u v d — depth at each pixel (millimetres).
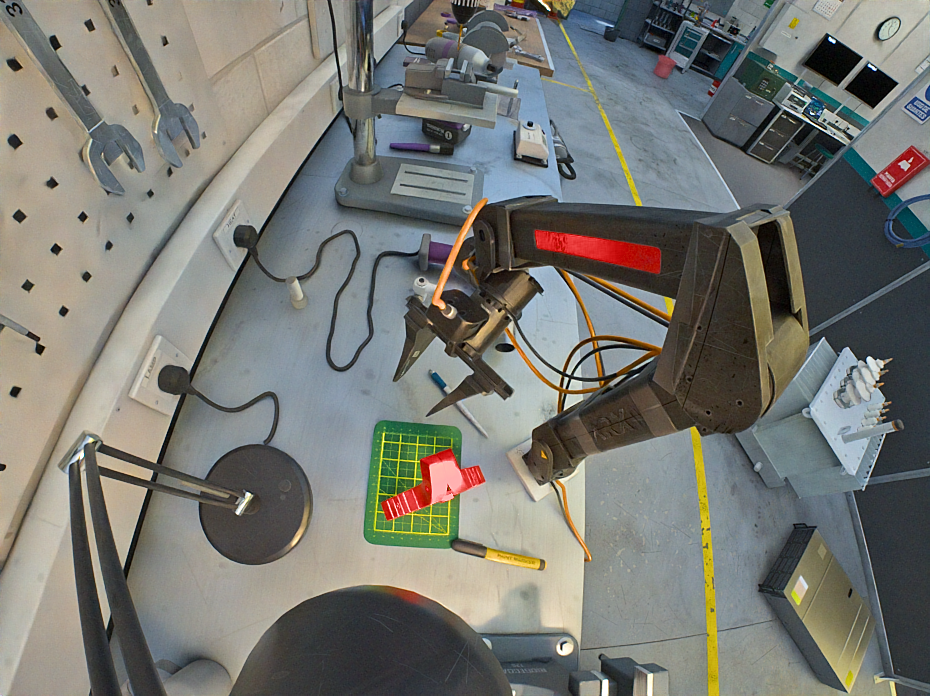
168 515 386
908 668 923
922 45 2218
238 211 466
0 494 190
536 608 406
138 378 319
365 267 633
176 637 316
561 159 2138
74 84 192
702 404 174
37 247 211
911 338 1268
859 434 1004
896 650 996
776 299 177
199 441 443
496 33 894
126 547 302
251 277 589
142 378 322
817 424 1105
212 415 465
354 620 114
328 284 605
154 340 343
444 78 501
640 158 2812
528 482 482
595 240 227
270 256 617
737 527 1342
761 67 2800
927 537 1031
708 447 1530
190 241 402
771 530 1347
